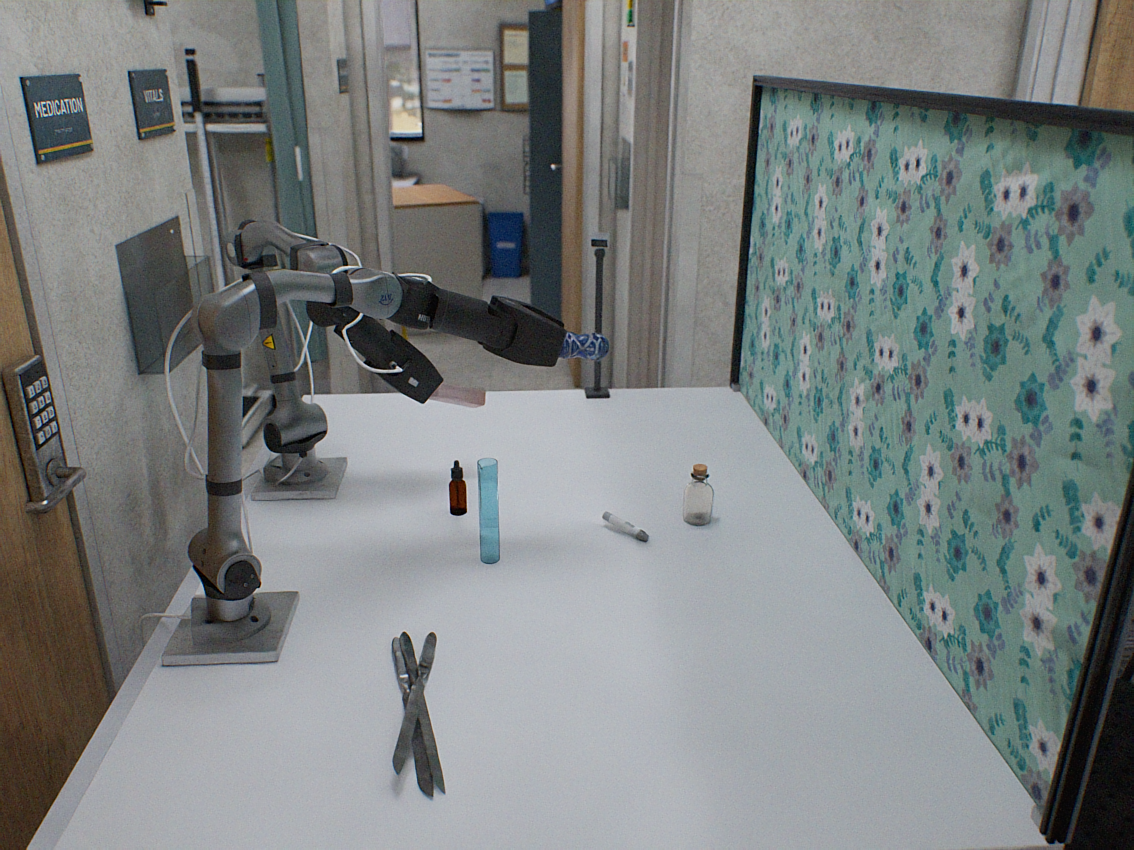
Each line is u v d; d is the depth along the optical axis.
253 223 1.676
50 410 1.456
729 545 1.628
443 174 7.073
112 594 1.732
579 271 4.580
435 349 5.413
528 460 1.961
